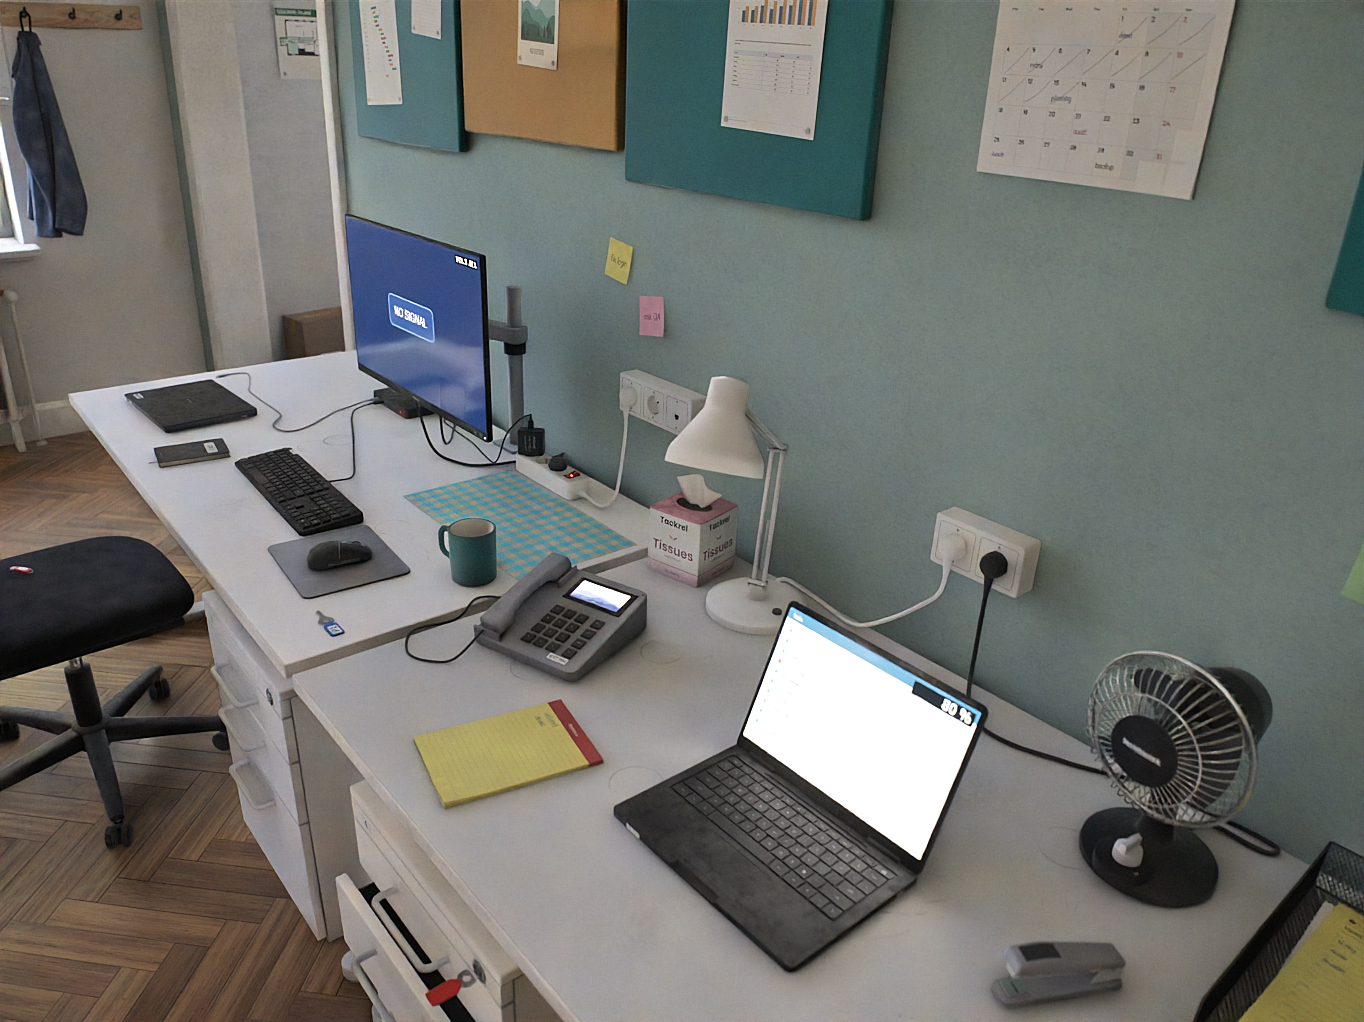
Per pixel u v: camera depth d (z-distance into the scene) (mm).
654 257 1904
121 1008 1725
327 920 1840
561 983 972
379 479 2120
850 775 1187
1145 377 1224
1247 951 969
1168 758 1014
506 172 2236
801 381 1682
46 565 2194
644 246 1920
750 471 1306
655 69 1738
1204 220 1125
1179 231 1150
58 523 3505
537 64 2001
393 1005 1375
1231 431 1158
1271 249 1077
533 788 1237
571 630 1510
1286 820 1210
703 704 1416
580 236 2074
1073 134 1214
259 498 2005
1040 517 1387
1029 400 1357
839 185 1488
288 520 1891
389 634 1563
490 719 1353
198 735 2448
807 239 1597
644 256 1927
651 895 1083
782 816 1193
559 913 1054
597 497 2077
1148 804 1051
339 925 1863
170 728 2321
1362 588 1078
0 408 4126
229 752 2394
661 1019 939
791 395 1708
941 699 1117
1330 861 1102
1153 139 1142
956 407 1453
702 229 1782
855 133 1442
